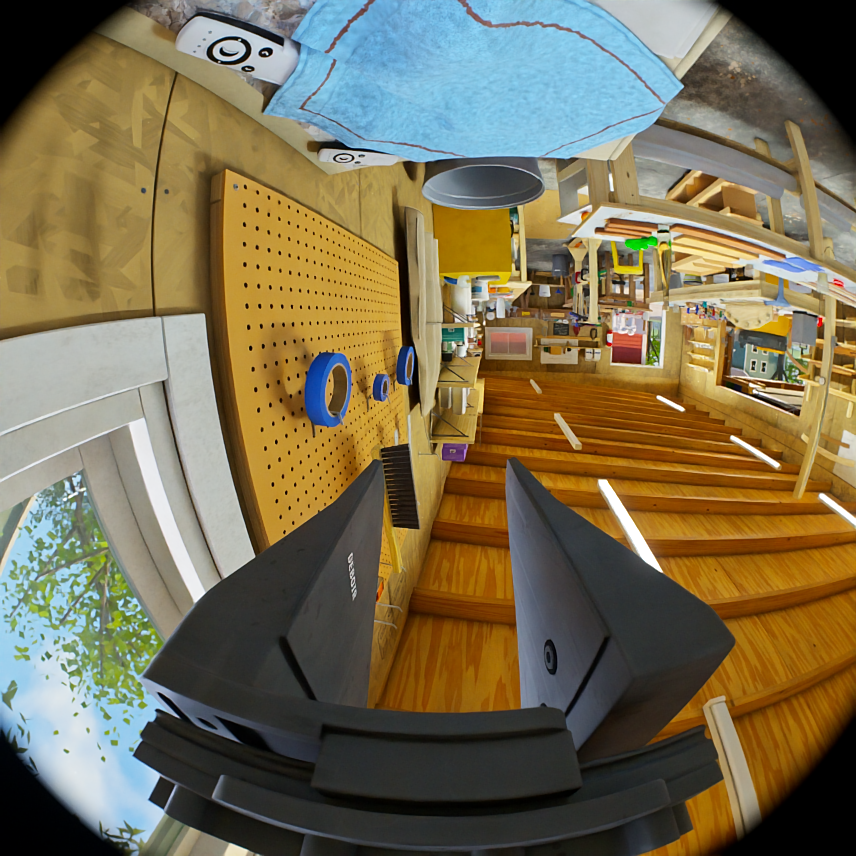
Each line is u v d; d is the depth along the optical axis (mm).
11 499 143
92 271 164
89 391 174
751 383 5382
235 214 295
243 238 317
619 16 105
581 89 243
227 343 323
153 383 249
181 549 287
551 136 372
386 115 315
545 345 7441
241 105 255
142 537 302
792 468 2871
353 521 75
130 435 253
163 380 262
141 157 170
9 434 111
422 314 1099
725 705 595
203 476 306
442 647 1256
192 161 231
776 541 1540
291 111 290
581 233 1206
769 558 1515
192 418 290
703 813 325
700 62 454
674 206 855
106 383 189
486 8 102
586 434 4016
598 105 268
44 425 141
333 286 562
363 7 131
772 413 3635
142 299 223
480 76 233
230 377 335
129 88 116
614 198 908
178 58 133
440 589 1605
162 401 261
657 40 117
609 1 91
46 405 136
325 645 54
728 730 500
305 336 484
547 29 138
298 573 55
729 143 674
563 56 185
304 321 477
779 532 1771
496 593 1579
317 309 513
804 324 1632
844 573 1054
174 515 274
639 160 1472
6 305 96
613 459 3352
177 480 281
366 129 326
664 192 1838
